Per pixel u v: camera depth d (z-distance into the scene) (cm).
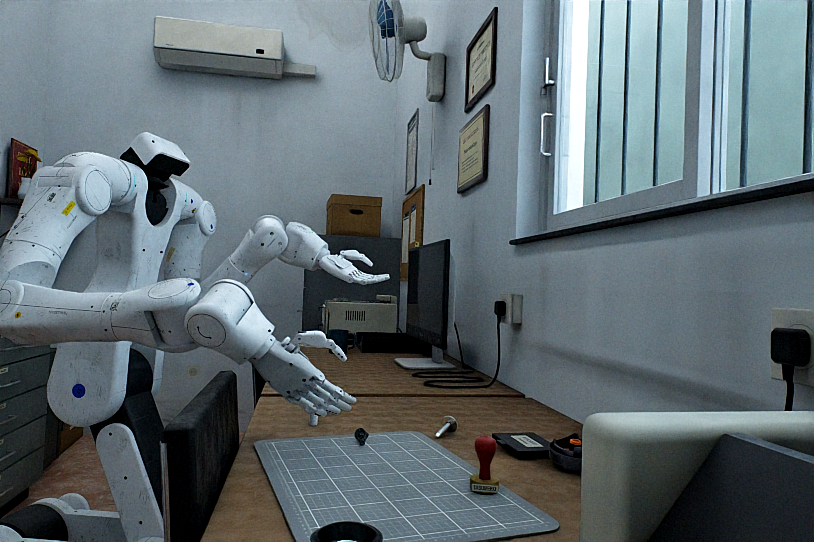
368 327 308.7
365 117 410.5
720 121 100.9
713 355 83.6
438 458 90.8
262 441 97.0
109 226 126.9
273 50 380.7
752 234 77.3
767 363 74.0
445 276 174.3
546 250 143.1
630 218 102.7
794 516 29.9
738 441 35.8
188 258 151.8
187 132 390.1
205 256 390.2
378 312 309.8
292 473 81.3
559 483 82.2
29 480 254.4
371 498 72.9
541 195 164.1
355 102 409.6
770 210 74.5
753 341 76.4
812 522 29.0
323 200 404.2
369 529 51.6
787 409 64.1
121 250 127.9
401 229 368.4
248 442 97.3
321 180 404.3
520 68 166.6
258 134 397.9
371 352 231.4
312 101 404.5
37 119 365.9
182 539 63.0
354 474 81.8
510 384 164.1
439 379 170.6
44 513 137.1
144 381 134.6
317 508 69.1
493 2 194.9
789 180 79.8
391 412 123.9
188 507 63.2
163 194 140.3
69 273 376.0
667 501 36.4
